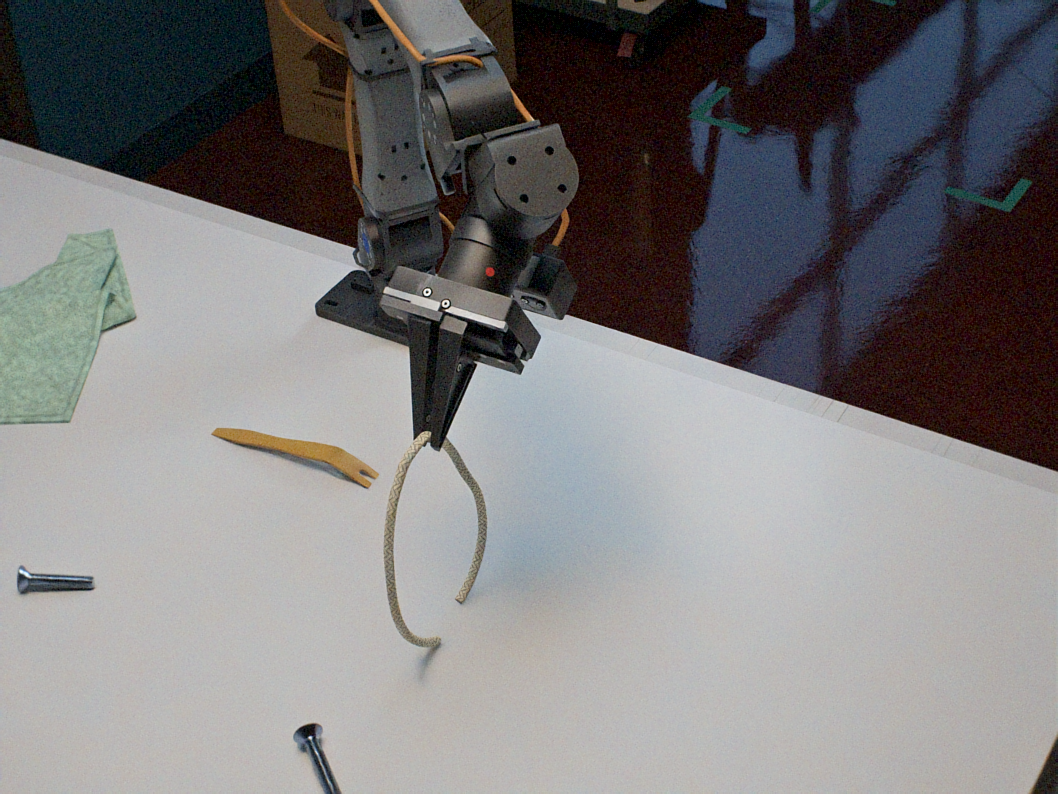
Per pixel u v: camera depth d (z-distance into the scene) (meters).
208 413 1.620
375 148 1.551
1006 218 3.235
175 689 1.350
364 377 1.650
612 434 1.565
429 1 1.328
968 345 2.937
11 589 1.447
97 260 1.796
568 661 1.354
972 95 3.606
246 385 1.650
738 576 1.417
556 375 1.636
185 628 1.402
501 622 1.391
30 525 1.509
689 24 3.913
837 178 3.371
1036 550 1.418
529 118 1.287
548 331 1.691
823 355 2.937
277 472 1.549
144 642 1.392
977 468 1.506
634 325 3.031
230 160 3.550
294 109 3.560
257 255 1.823
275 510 1.510
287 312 1.739
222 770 1.284
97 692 1.351
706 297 3.084
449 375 1.245
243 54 3.647
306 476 1.543
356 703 1.331
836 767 1.256
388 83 1.511
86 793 1.270
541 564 1.441
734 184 3.371
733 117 3.574
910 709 1.294
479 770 1.273
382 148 1.547
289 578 1.443
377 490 1.523
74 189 1.954
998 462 1.511
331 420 1.602
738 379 1.622
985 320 2.990
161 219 1.891
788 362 2.927
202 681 1.356
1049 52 3.745
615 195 3.361
